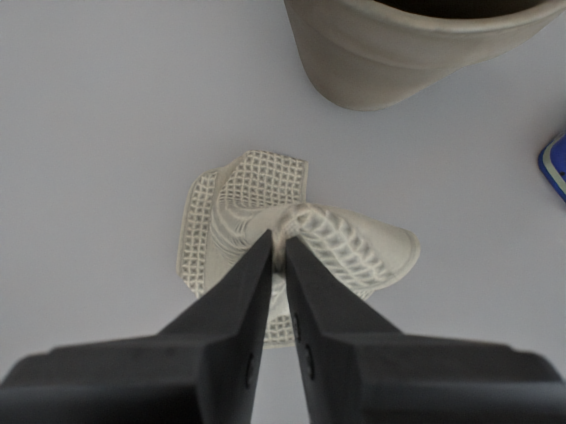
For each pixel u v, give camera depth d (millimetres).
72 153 414
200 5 448
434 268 401
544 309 396
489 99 435
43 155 413
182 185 410
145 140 418
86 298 388
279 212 126
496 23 211
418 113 430
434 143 425
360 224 146
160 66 433
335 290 87
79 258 394
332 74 335
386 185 415
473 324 392
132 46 437
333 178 415
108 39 438
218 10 447
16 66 429
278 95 431
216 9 447
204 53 437
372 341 55
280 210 127
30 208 402
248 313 82
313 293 85
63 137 416
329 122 426
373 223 160
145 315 386
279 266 113
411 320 391
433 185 416
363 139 424
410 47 231
